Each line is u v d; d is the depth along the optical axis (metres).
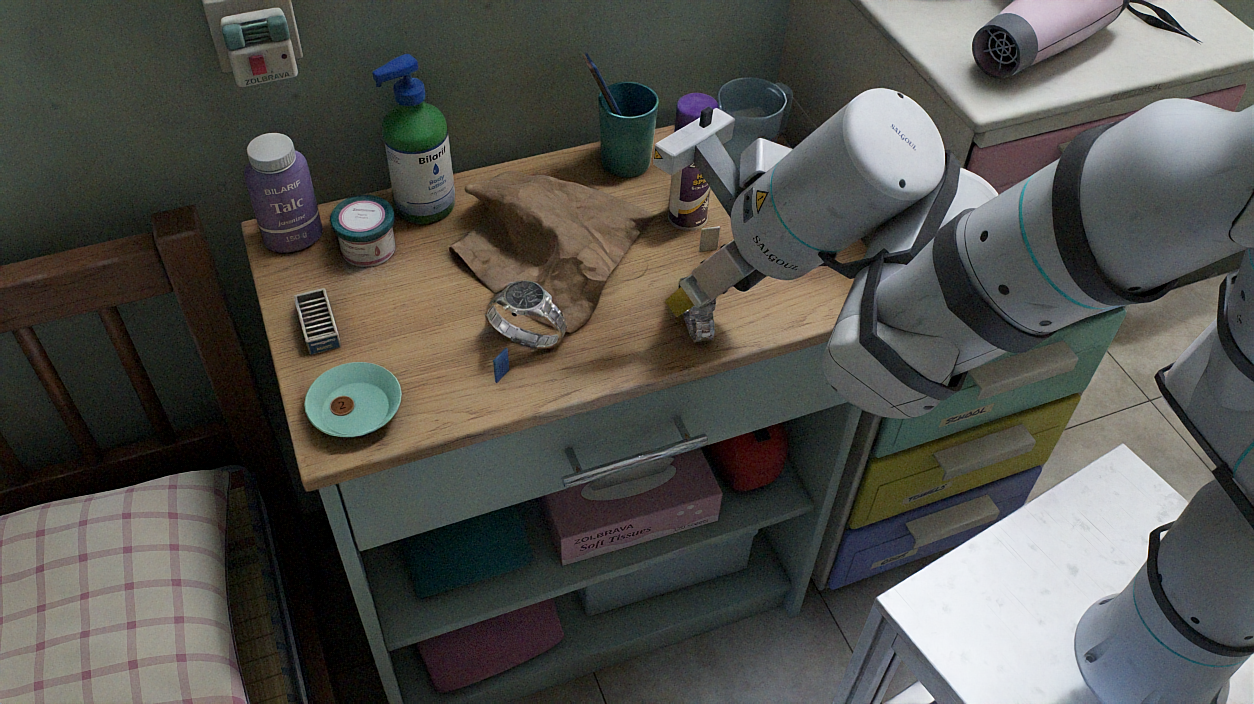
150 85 1.156
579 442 1.214
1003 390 1.421
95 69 1.121
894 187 0.869
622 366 1.170
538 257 1.248
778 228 0.968
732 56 1.424
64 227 1.240
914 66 1.142
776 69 1.469
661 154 1.035
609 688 1.721
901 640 1.194
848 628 1.800
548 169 1.376
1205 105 0.655
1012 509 1.809
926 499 1.653
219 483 1.352
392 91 1.273
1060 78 1.116
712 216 1.328
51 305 1.222
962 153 1.115
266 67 1.105
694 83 1.434
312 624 1.452
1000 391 1.420
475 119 1.346
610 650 1.676
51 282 1.200
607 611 1.711
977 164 1.119
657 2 1.321
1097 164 0.674
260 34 1.083
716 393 1.244
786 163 0.953
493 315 1.184
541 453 1.202
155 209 1.268
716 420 1.285
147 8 1.096
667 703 1.708
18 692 1.113
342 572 1.840
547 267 1.228
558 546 1.481
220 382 1.392
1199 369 0.909
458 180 1.357
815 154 0.908
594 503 1.485
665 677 1.735
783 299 1.241
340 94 1.250
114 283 1.232
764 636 1.786
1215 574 0.950
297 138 1.271
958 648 1.164
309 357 1.165
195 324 1.309
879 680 1.297
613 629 1.691
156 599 1.193
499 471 1.197
